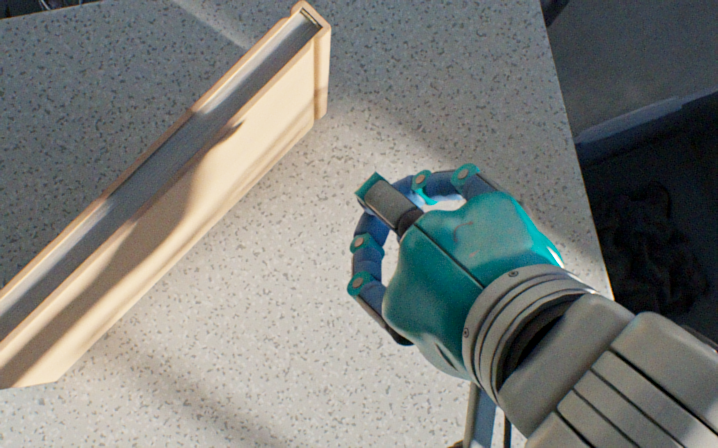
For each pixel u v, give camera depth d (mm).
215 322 786
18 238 788
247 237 793
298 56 589
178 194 607
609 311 382
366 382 784
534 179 805
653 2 1737
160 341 783
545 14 966
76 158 796
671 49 1729
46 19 807
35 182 793
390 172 802
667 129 1626
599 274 798
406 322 442
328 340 787
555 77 814
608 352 359
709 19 1736
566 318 388
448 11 817
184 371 781
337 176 801
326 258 793
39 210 791
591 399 345
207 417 778
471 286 419
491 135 807
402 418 782
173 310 786
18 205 791
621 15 1733
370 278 502
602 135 1446
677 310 1666
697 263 1637
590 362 378
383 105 808
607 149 1597
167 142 584
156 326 784
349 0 816
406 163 803
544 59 815
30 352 626
